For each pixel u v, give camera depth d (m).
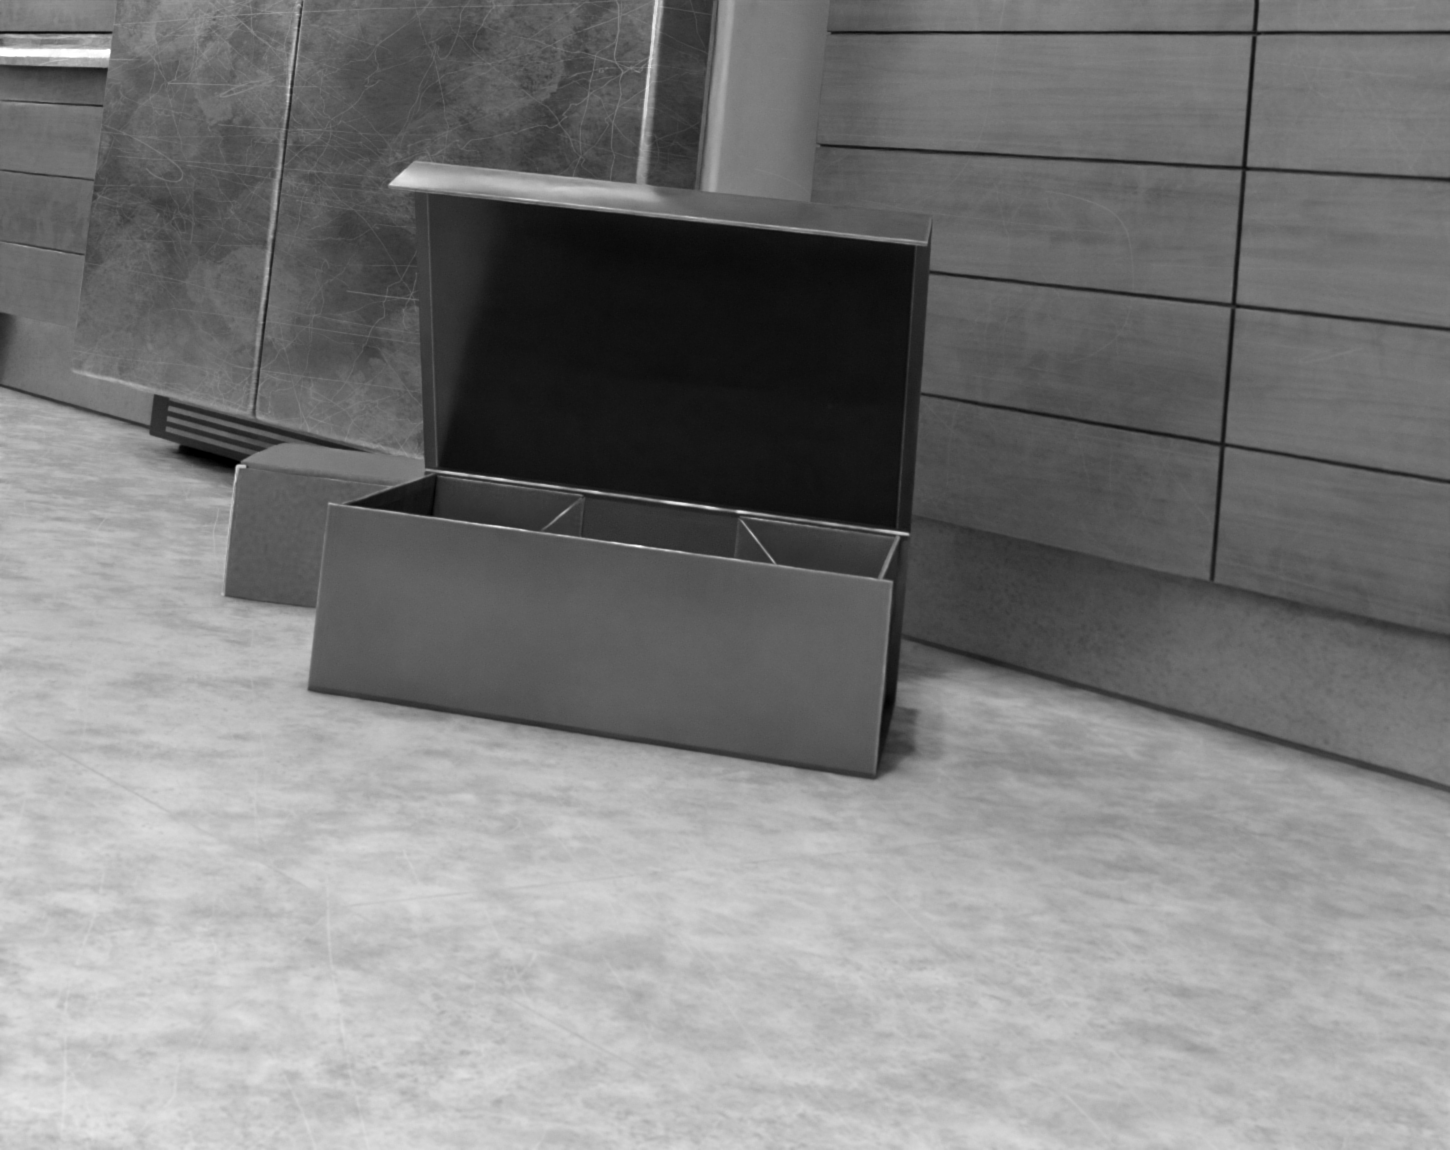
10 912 0.893
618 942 0.939
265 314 2.203
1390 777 1.453
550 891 1.001
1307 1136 0.804
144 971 0.842
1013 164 1.688
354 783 1.151
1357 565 1.429
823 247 1.447
